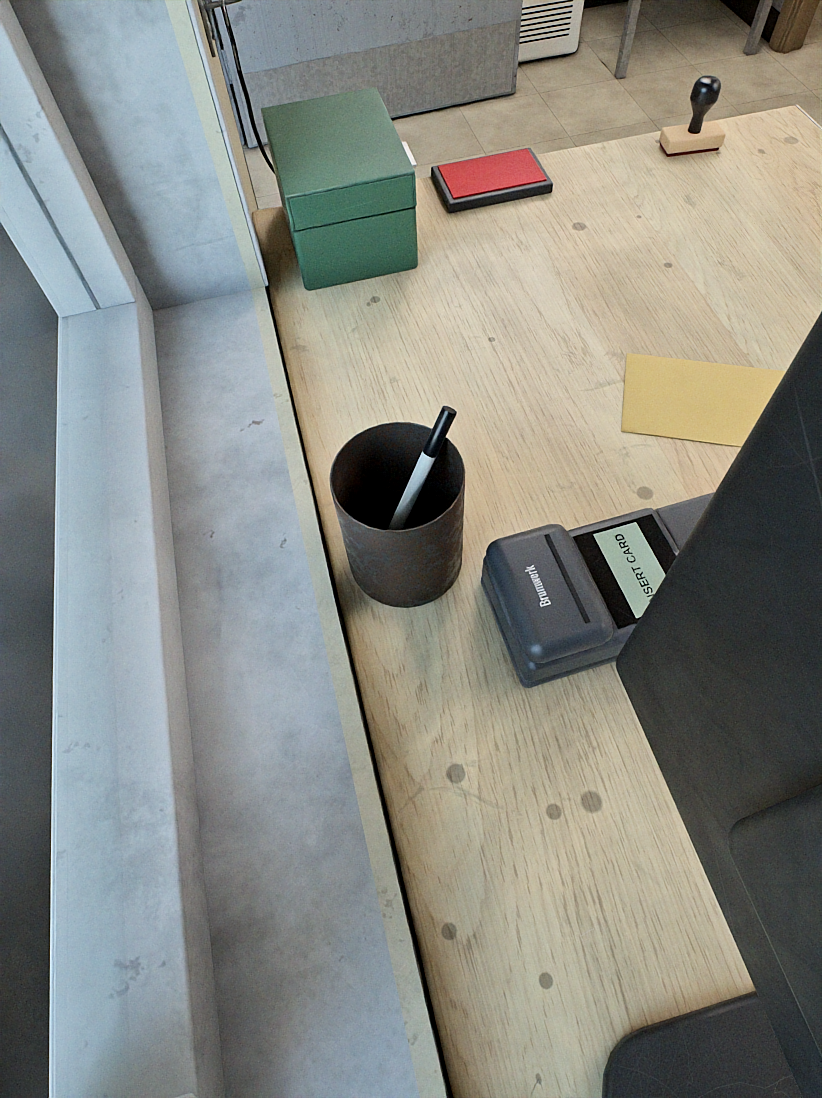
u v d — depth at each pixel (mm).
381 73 2287
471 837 387
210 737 403
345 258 610
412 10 2160
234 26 2059
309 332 603
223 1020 331
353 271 623
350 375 574
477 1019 343
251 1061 323
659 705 295
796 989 203
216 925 353
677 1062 321
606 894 369
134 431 474
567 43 2554
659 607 271
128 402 489
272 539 471
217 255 570
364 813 377
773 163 699
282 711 409
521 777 402
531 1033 339
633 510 493
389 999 333
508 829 388
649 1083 318
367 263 620
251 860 368
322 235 585
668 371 558
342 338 597
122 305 542
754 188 679
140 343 521
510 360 574
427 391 561
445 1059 337
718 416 532
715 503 212
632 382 554
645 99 2427
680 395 545
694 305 598
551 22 2479
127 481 452
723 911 281
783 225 648
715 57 2556
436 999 349
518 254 644
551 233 657
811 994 195
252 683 419
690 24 2695
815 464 164
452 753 411
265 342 570
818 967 187
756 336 575
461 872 378
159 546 434
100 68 439
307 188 552
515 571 407
